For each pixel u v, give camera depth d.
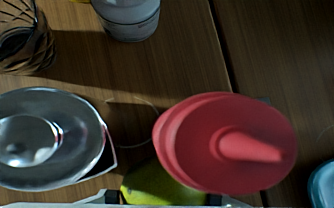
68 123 0.165
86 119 0.164
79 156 0.162
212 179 0.098
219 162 0.098
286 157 0.066
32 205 0.174
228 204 0.203
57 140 0.144
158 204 0.196
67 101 0.164
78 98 0.164
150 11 0.213
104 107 0.208
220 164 0.098
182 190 0.199
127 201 0.210
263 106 0.102
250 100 0.102
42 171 0.161
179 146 0.098
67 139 0.164
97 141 0.163
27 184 0.158
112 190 0.222
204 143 0.099
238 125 0.100
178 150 0.098
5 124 0.141
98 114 0.165
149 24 0.235
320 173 0.266
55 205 0.175
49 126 0.144
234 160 0.095
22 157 0.139
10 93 0.162
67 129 0.165
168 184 0.200
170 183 0.200
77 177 0.160
